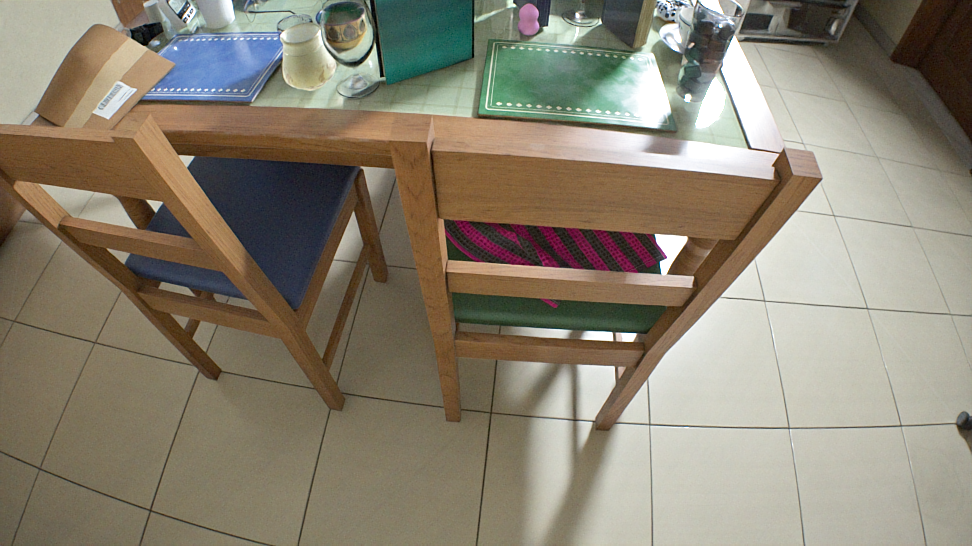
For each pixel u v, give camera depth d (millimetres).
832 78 2243
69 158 491
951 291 1447
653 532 1028
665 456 1139
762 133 731
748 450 1142
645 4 790
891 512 1014
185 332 1064
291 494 1055
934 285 1462
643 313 852
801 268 1496
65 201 1587
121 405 1145
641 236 953
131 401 1156
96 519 956
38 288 1348
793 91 2133
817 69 2283
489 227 933
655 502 1071
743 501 1063
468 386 1245
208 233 581
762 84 2140
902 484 1056
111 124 706
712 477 1104
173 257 688
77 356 1218
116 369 1207
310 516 1028
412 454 1133
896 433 1146
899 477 1069
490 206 512
